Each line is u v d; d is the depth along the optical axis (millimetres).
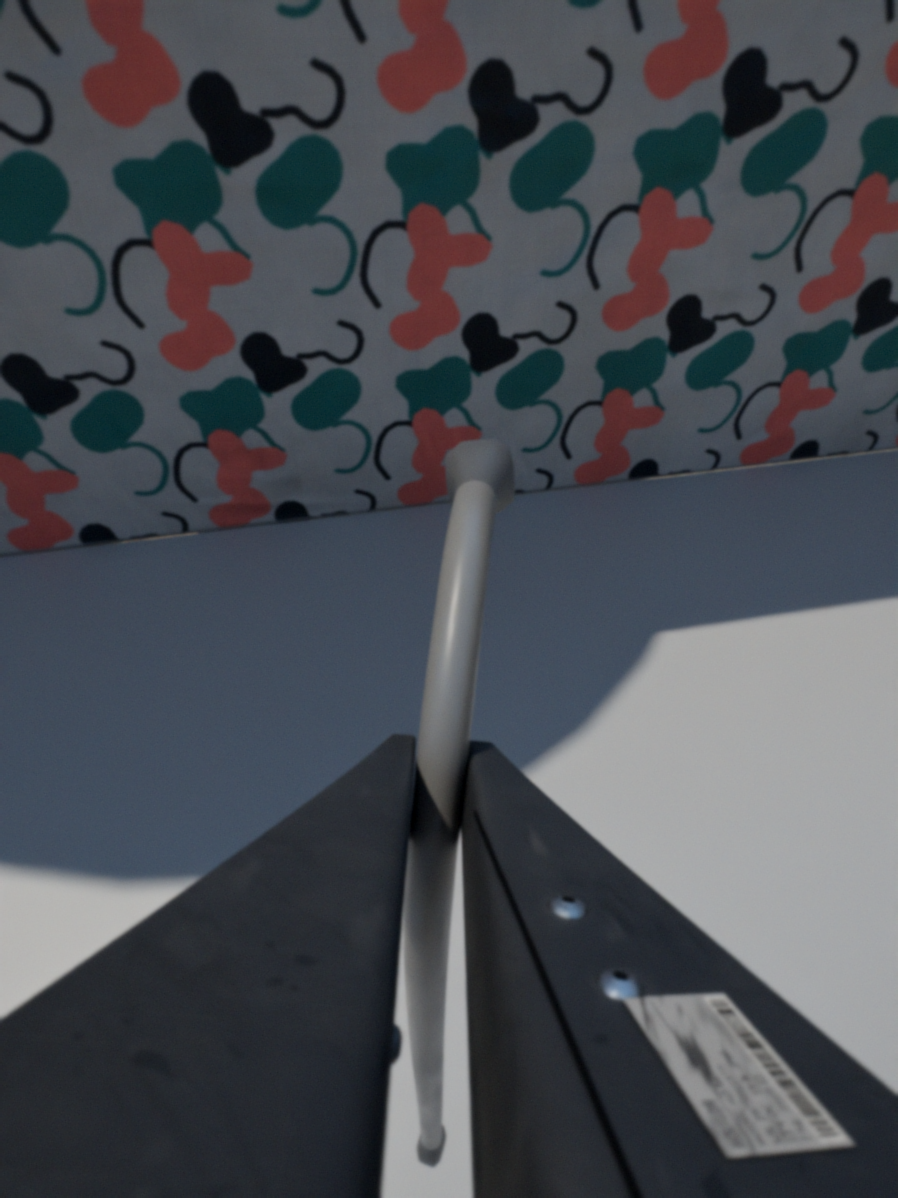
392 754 113
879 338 668
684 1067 53
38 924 468
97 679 583
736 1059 55
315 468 657
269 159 476
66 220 480
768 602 642
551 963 65
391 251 533
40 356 541
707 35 471
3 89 426
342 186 496
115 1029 52
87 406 576
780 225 573
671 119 503
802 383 689
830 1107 51
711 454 733
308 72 447
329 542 680
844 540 691
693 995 62
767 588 652
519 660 600
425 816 114
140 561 662
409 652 604
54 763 538
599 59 470
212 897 70
